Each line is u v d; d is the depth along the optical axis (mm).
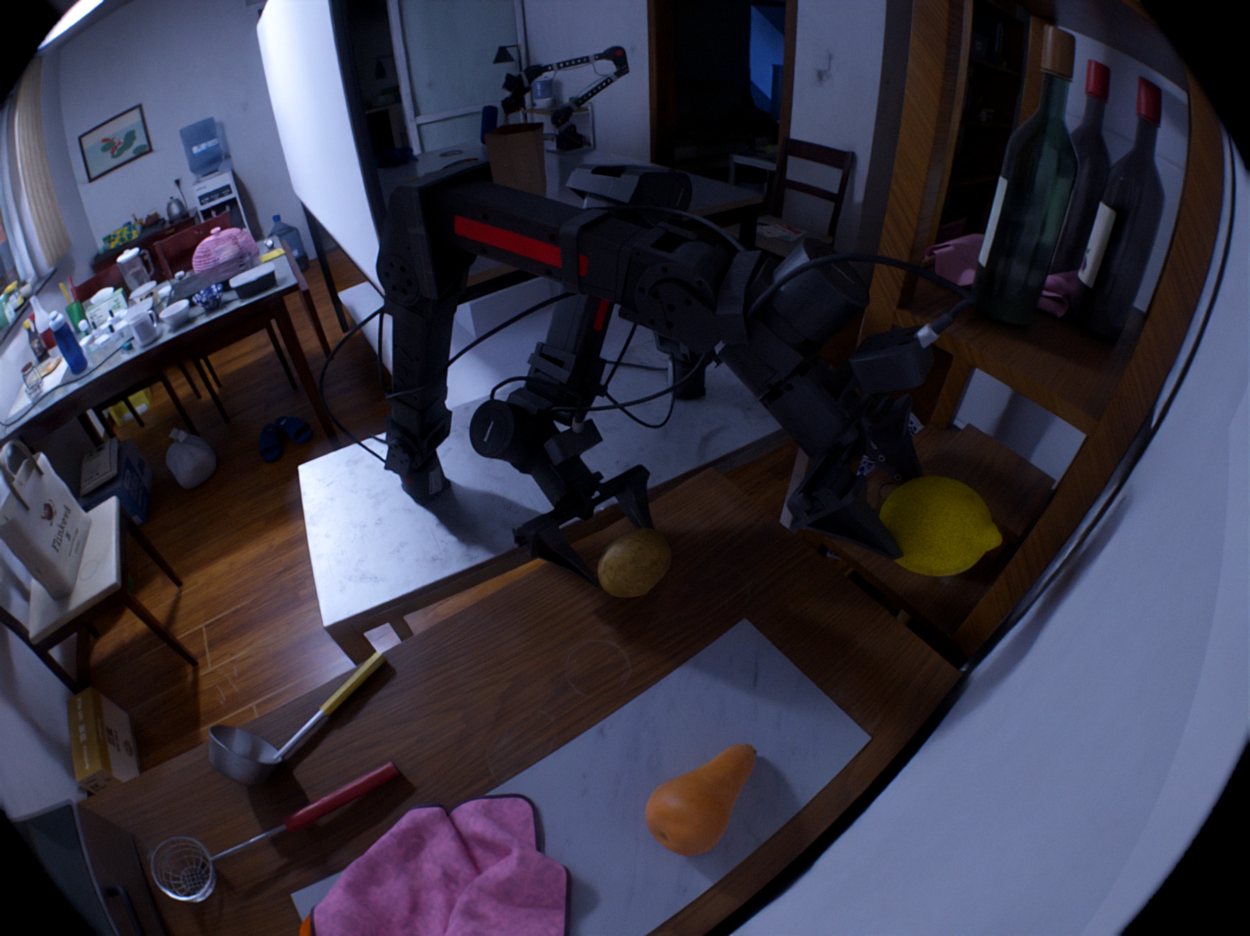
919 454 808
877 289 481
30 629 932
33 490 967
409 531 695
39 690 956
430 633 565
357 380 2510
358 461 803
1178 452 196
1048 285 489
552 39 3617
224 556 1713
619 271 379
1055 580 420
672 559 629
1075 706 140
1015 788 135
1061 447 751
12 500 931
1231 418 119
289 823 382
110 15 1757
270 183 3408
